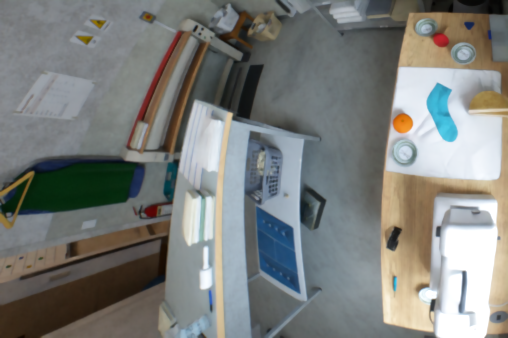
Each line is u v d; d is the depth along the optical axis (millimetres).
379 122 1390
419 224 518
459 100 658
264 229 834
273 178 927
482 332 193
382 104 1439
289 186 1003
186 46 825
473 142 608
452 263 262
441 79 687
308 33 1748
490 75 686
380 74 1527
